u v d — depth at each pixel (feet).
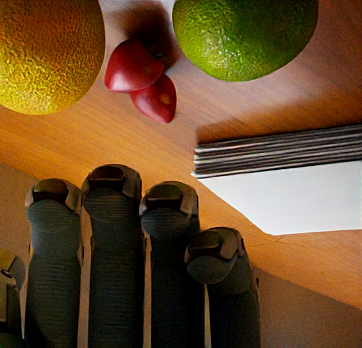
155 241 0.635
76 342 0.653
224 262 0.541
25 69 0.750
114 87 0.979
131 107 1.217
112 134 1.340
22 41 0.724
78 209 0.626
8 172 1.574
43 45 0.735
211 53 0.738
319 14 0.882
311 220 1.501
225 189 1.346
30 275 0.664
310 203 1.390
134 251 0.679
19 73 0.753
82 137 1.370
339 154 1.178
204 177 1.312
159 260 0.658
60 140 1.396
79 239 0.666
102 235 0.655
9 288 0.657
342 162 1.172
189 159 1.423
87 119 1.284
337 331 2.671
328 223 1.511
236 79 0.778
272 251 2.059
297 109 1.155
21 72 0.753
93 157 1.469
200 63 0.768
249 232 1.888
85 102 1.215
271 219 1.517
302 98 1.115
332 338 2.630
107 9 0.926
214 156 1.305
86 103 1.219
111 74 0.967
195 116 1.225
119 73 0.957
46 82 0.779
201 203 1.689
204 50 0.741
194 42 0.743
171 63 1.053
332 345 2.622
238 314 0.618
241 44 0.714
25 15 0.713
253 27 0.699
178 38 0.773
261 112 1.181
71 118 1.287
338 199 1.355
